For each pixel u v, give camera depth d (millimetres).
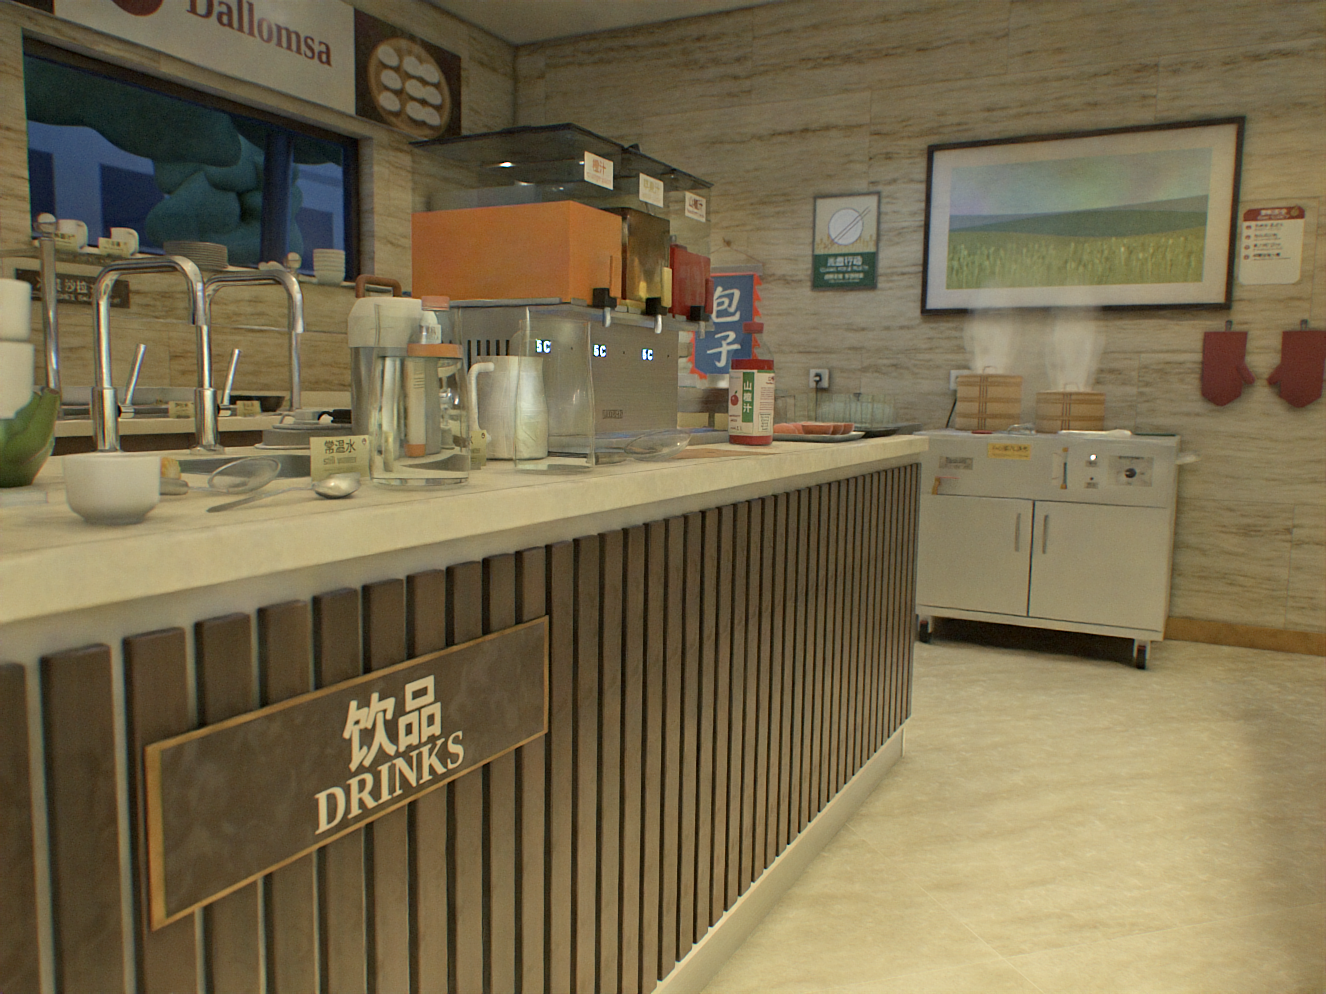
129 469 812
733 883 1784
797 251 5019
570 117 5533
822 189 4936
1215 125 4154
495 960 1166
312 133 4556
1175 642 4338
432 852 1054
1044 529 3928
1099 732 3157
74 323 3565
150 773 755
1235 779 2786
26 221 3399
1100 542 3880
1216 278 4205
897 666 2704
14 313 727
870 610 2436
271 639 852
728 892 1767
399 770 995
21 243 3390
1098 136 4358
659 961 1556
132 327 3757
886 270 4829
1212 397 4232
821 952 1891
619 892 1433
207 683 799
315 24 4377
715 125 5157
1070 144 4411
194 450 1620
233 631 817
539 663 1198
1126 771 2832
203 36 3904
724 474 1625
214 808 806
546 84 5583
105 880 733
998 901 2093
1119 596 3866
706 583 1606
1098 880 2191
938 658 4010
